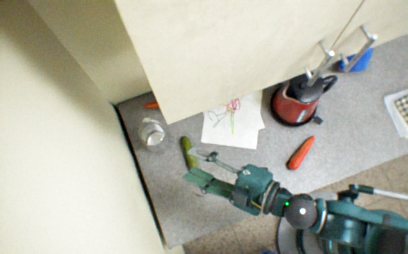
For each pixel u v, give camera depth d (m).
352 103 1.500
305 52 0.802
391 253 1.256
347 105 1.499
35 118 0.586
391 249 1.256
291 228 2.218
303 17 0.635
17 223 0.409
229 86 0.819
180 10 0.476
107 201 0.832
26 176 0.476
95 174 0.817
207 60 0.648
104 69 1.217
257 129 1.475
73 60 1.067
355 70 1.491
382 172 2.340
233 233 2.257
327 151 1.456
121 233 0.849
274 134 1.472
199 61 0.639
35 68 0.686
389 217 0.865
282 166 1.443
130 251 0.870
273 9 0.568
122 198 1.002
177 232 1.388
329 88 1.405
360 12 0.711
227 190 1.039
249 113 1.491
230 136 1.470
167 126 1.481
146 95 1.512
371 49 1.425
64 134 0.705
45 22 0.903
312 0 0.590
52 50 0.867
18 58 0.616
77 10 0.905
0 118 0.466
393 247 1.254
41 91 0.668
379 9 0.734
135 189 1.269
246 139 1.467
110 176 0.959
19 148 0.487
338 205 0.893
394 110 1.486
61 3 0.863
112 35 1.056
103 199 0.804
